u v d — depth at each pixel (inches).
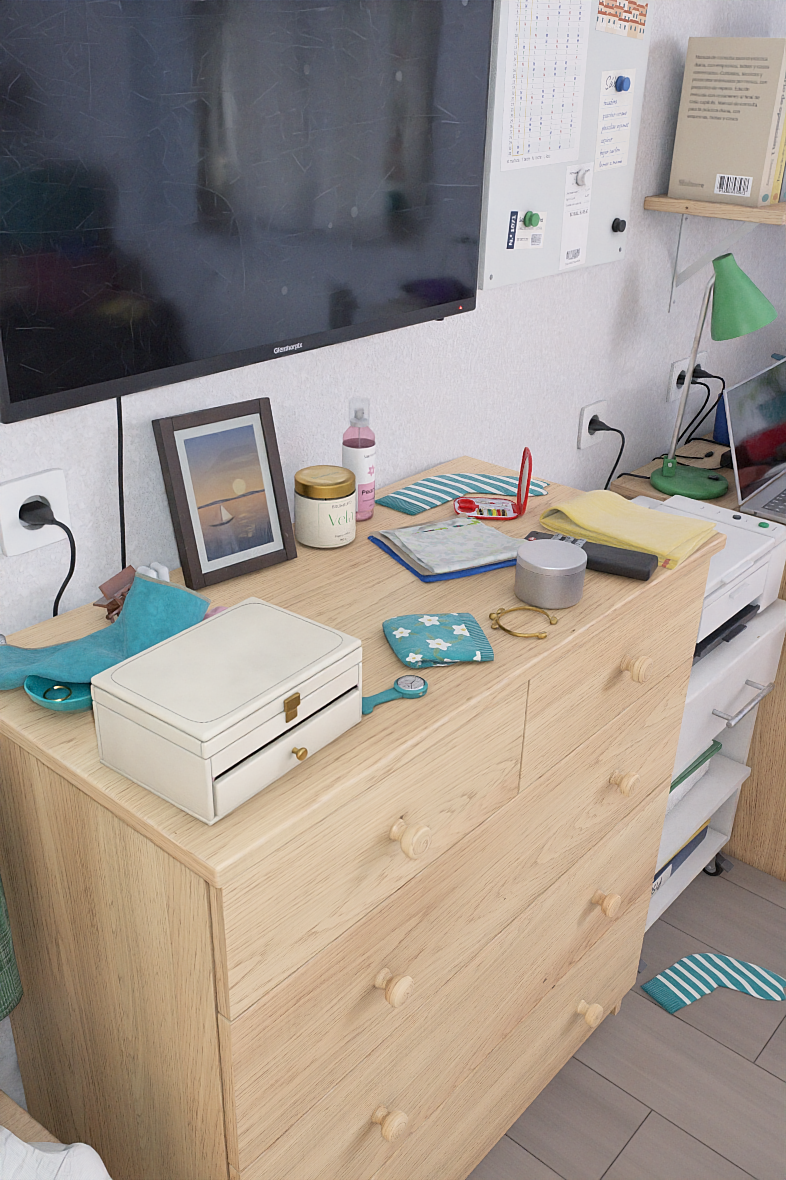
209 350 44.92
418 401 62.66
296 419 55.35
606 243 72.10
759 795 83.99
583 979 63.01
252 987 36.75
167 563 51.72
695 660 66.73
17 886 45.48
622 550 52.11
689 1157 63.60
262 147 43.64
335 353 55.99
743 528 72.40
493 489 60.97
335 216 47.98
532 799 49.39
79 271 39.10
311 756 37.75
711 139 71.29
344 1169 46.76
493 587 50.08
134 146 39.18
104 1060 45.49
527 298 67.82
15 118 35.49
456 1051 52.02
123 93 38.18
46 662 40.75
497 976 52.93
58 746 37.93
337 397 57.20
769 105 68.17
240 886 34.37
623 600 49.22
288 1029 39.44
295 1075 40.90
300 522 53.15
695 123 71.64
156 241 41.21
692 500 76.57
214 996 36.56
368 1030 44.30
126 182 39.41
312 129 45.35
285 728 35.95
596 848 57.73
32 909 45.20
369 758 37.73
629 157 70.86
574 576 47.59
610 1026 72.06
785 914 81.93
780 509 77.29
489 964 51.70
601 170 68.79
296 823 34.81
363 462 55.09
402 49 47.84
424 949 45.85
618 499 58.45
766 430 81.03
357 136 47.45
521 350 69.19
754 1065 69.54
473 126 53.17
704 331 89.07
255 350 46.92
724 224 85.58
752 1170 62.95
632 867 63.29
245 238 44.48
